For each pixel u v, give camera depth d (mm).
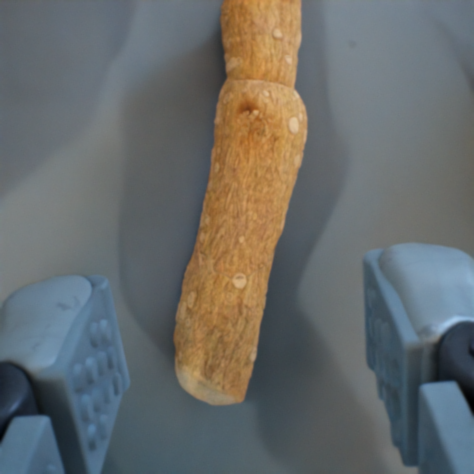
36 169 164
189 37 174
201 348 147
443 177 179
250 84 144
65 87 168
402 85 181
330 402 168
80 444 80
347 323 171
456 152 181
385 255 90
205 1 175
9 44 167
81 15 170
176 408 162
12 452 65
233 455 163
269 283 169
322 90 177
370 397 170
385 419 169
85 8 171
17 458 65
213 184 146
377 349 92
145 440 160
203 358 147
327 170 175
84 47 169
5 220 162
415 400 77
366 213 175
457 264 85
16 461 64
